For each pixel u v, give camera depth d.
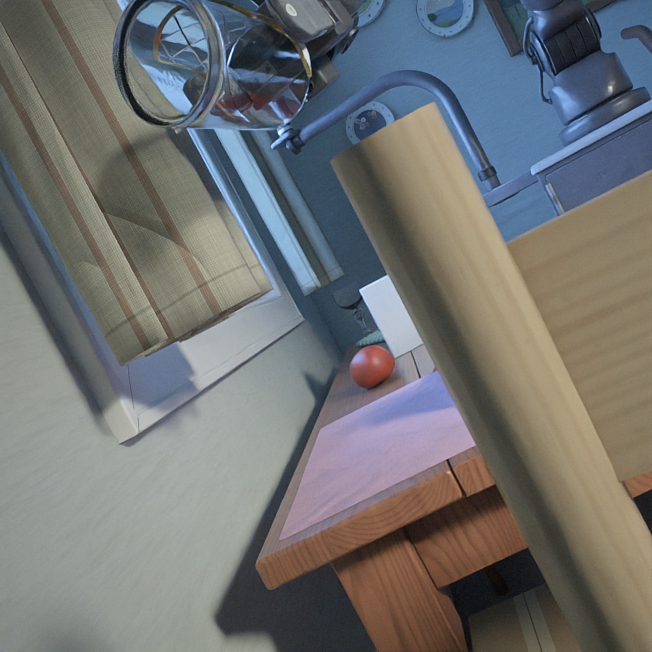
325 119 1.104
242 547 0.628
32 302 0.487
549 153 2.001
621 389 0.146
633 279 0.141
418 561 0.476
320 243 1.504
